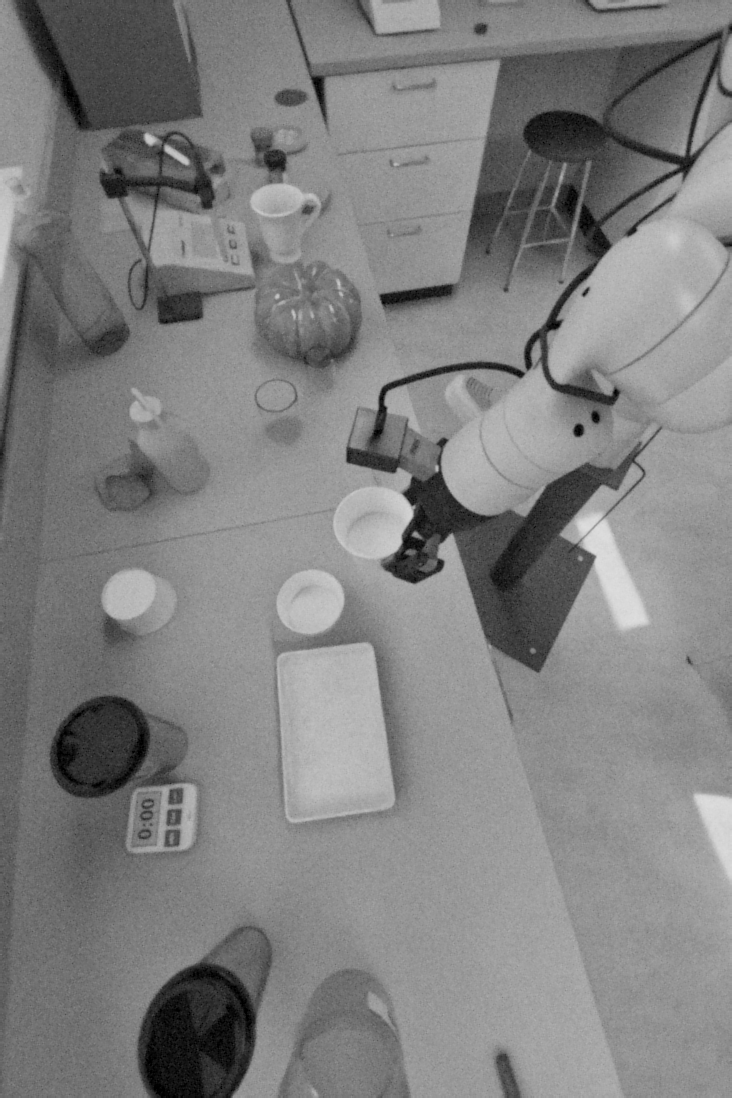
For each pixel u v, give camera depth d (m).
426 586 0.689
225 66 1.320
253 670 0.642
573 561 1.661
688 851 1.317
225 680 0.636
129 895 0.539
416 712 0.619
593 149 1.739
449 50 1.357
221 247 0.927
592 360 0.233
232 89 1.267
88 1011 0.497
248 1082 0.474
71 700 0.626
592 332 0.222
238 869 0.549
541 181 1.851
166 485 0.761
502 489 0.335
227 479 0.765
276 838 0.562
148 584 0.642
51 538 0.723
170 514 0.739
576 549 1.680
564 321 0.250
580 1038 0.486
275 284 0.813
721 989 1.193
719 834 1.333
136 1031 0.490
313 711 0.616
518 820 0.568
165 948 0.519
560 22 1.427
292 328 0.789
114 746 0.453
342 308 0.806
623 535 1.715
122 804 0.577
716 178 0.233
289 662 0.641
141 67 1.101
